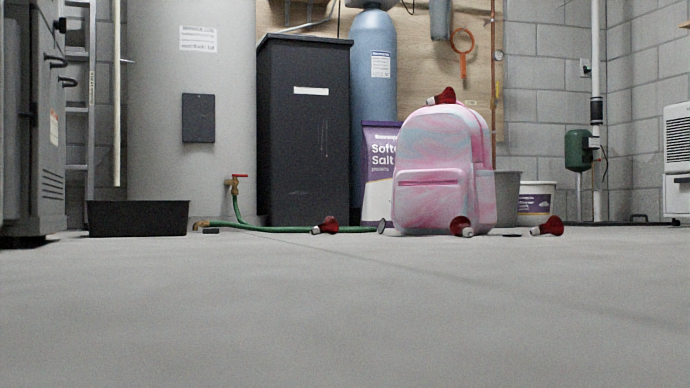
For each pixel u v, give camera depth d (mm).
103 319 497
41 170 1479
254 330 446
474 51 3630
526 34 3762
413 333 433
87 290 680
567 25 3852
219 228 2521
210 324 471
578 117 3857
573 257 1106
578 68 3866
